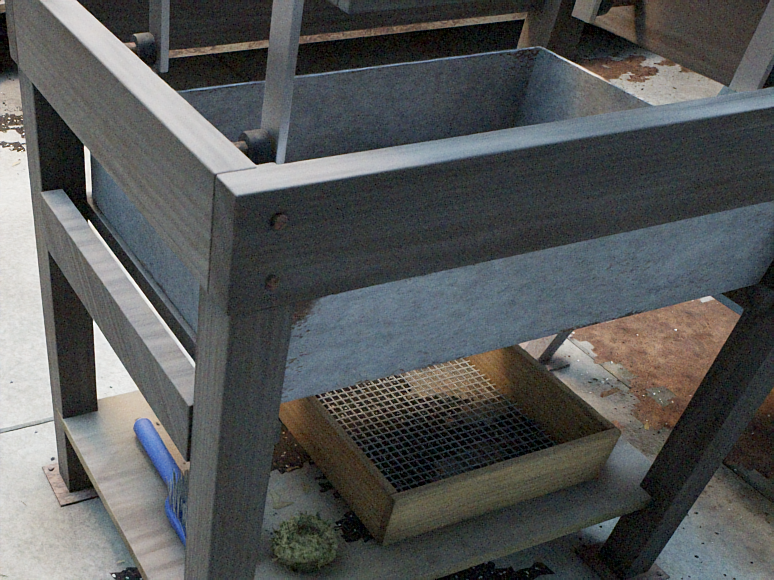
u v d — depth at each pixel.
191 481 0.718
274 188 0.496
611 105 0.954
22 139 2.018
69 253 0.853
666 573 1.165
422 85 0.990
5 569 1.127
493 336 0.748
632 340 1.546
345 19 0.922
